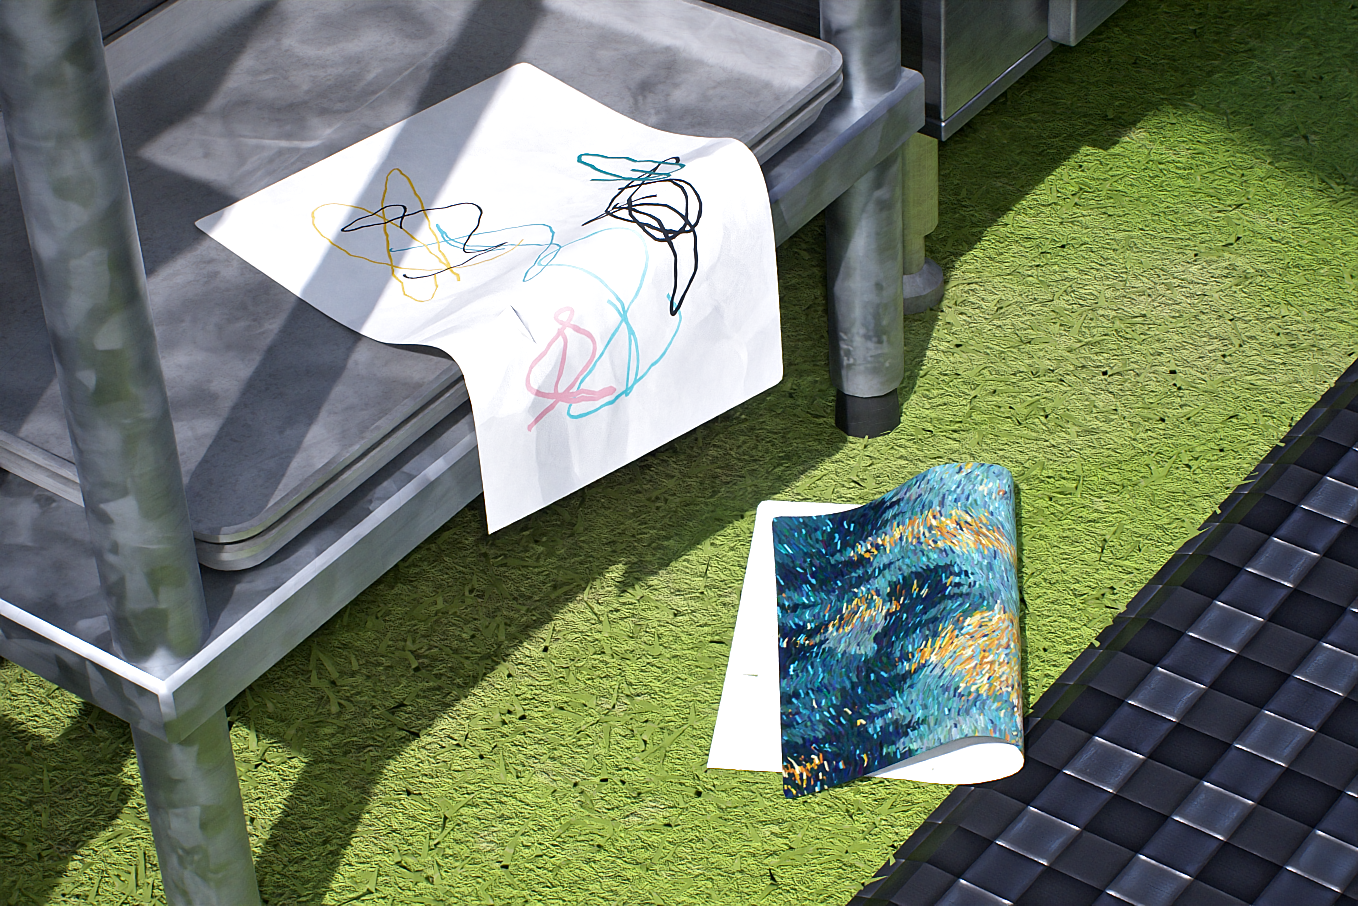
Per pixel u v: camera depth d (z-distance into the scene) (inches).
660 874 60.40
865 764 61.43
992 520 65.74
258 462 55.98
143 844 61.74
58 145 46.49
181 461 56.11
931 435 70.49
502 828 61.58
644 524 68.58
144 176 63.41
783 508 68.58
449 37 67.02
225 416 57.08
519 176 62.66
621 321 58.81
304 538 55.00
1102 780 61.31
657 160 61.99
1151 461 69.20
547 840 61.26
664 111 64.31
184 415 57.16
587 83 65.30
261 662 54.02
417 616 66.49
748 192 61.09
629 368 59.19
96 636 53.26
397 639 66.06
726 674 64.52
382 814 62.05
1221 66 81.86
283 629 54.22
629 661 65.16
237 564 53.83
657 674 64.81
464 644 65.83
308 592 54.44
